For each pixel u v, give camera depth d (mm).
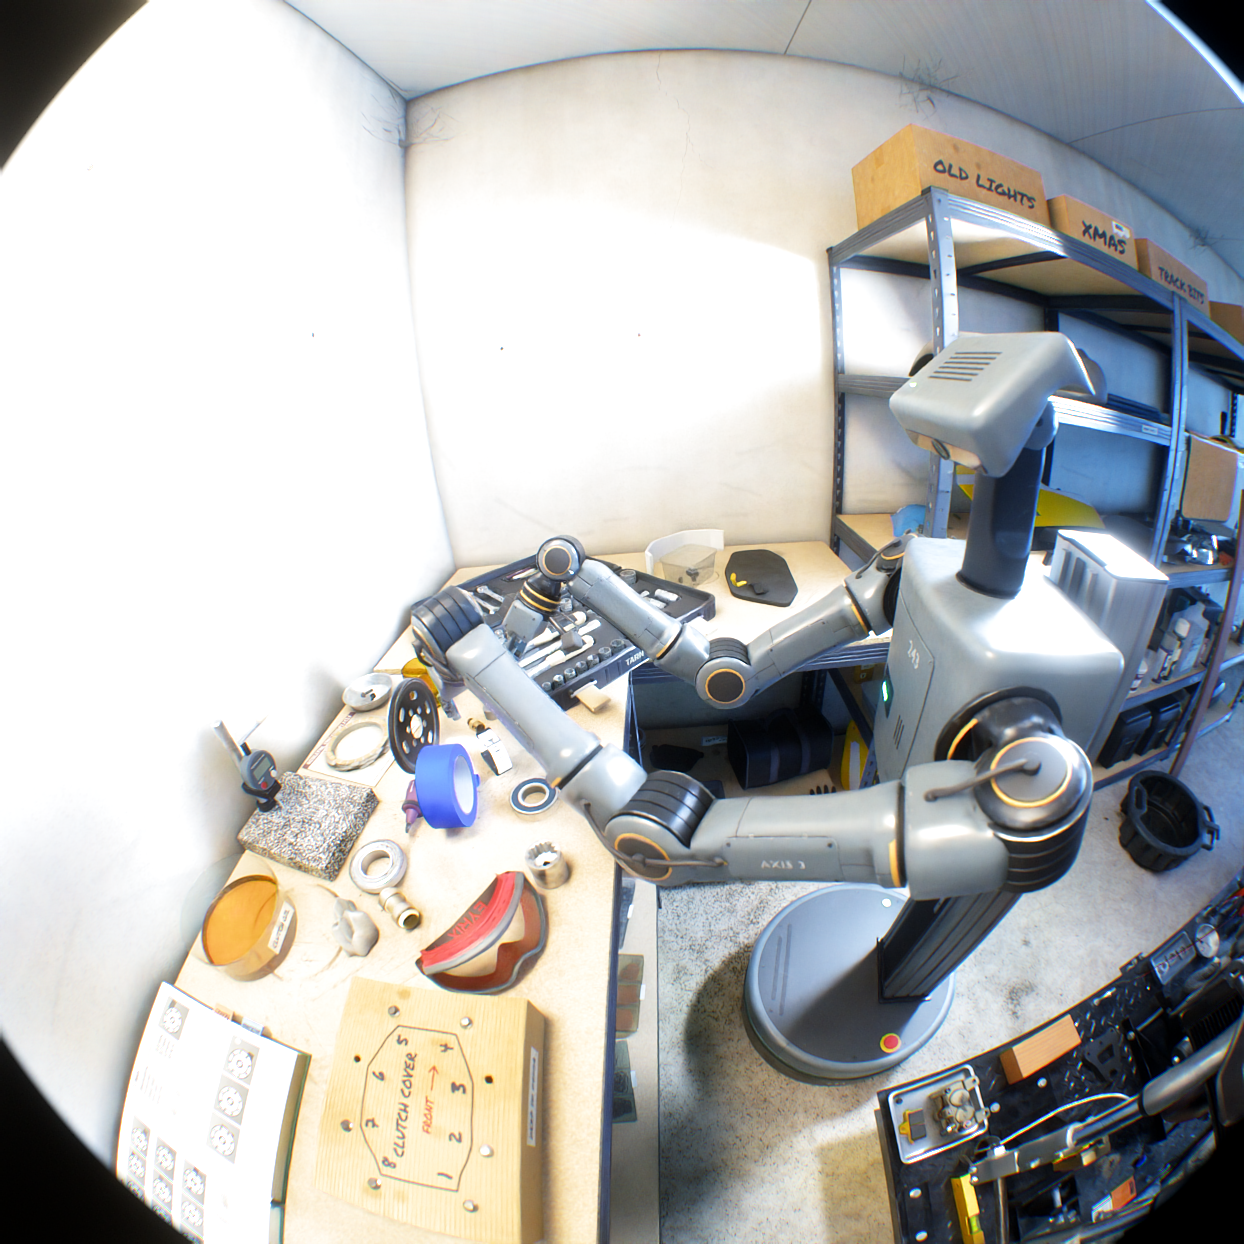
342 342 844
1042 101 552
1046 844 215
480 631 476
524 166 966
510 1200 144
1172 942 505
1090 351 1125
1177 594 1371
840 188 988
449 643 464
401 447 1164
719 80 827
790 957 895
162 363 375
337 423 867
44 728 200
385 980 368
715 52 769
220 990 283
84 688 276
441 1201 129
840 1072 619
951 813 271
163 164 203
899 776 456
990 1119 397
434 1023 289
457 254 1082
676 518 1461
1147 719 1206
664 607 1082
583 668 856
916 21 437
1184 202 546
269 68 271
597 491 1421
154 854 331
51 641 228
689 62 794
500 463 1376
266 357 611
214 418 510
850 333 1198
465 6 436
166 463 422
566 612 1088
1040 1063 437
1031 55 360
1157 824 1038
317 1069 244
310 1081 228
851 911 976
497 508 1439
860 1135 571
